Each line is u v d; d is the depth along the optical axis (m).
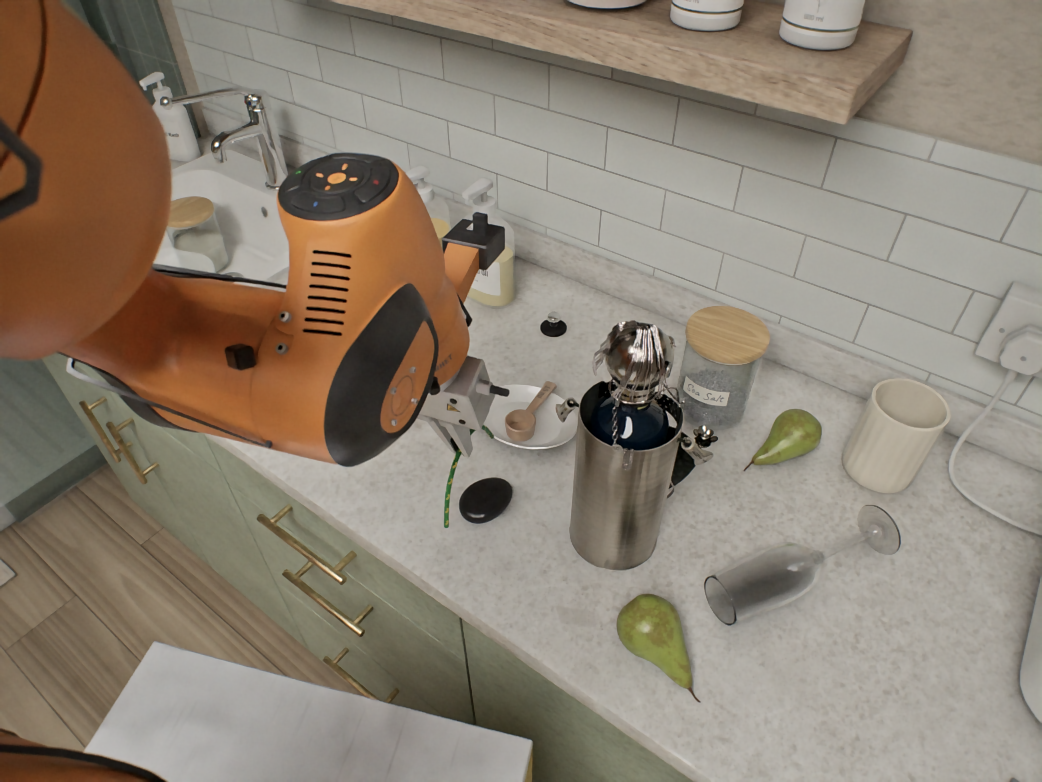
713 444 0.904
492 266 1.057
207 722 0.639
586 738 0.804
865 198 0.813
